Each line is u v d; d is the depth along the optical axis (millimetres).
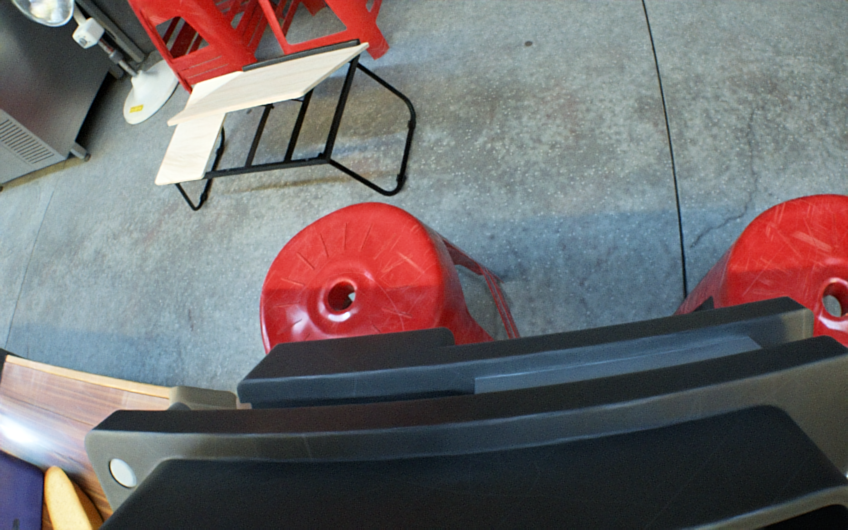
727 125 1146
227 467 60
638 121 1231
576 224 1180
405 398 79
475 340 770
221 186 1627
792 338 69
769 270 567
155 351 1451
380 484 54
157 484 56
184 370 1384
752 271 575
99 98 2288
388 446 59
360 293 740
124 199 1816
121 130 2044
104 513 401
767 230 585
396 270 739
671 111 1211
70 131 1924
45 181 2186
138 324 1522
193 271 1521
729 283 582
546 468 52
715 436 51
